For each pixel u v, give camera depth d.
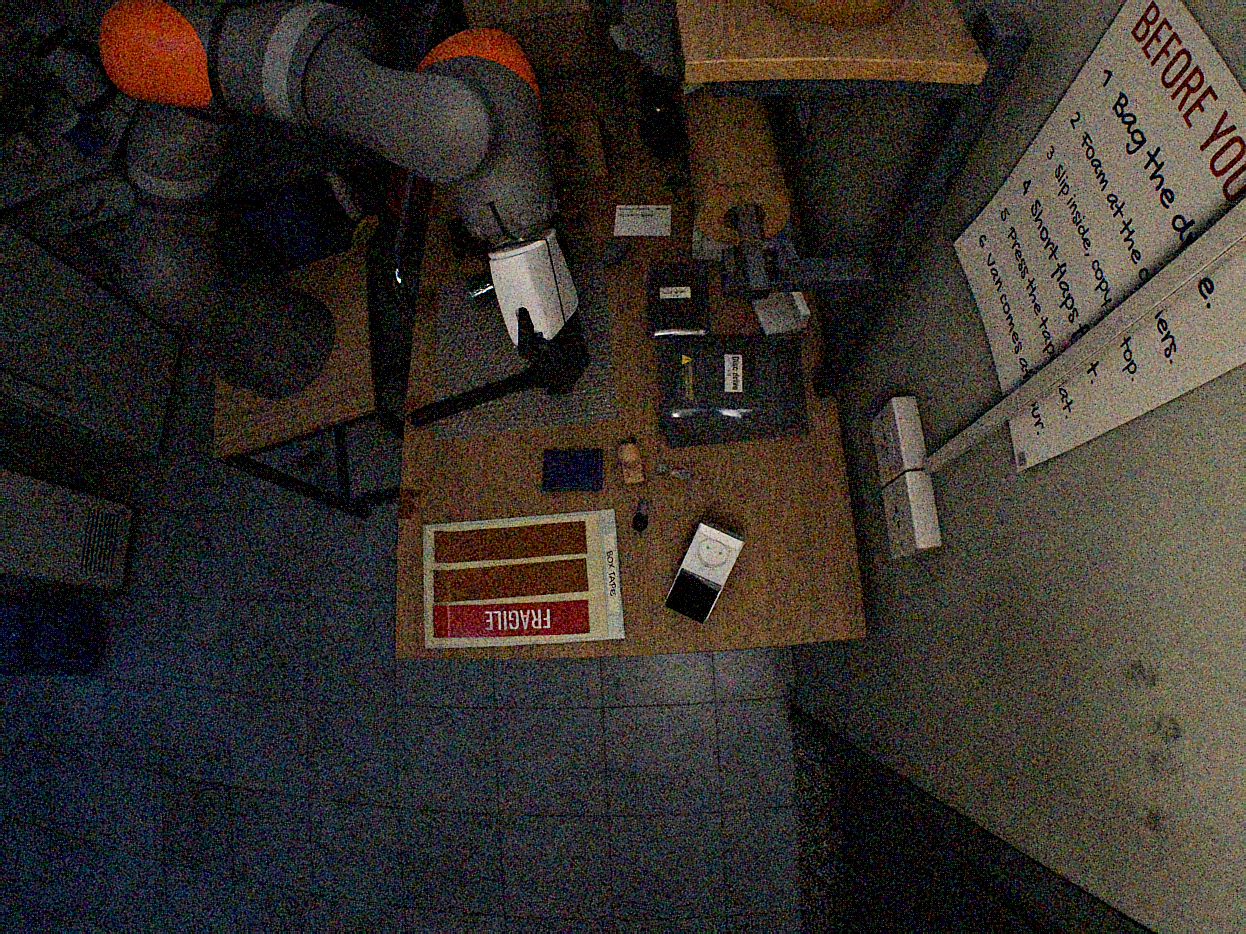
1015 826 0.407
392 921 1.357
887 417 0.645
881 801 1.034
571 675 1.547
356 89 0.446
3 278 1.187
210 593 1.682
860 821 1.165
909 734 0.663
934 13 0.334
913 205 0.475
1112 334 0.293
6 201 1.200
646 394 0.931
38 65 1.282
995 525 0.467
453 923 1.351
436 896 1.377
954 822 0.515
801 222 1.060
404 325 1.913
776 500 0.867
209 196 0.700
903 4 0.338
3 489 1.264
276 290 0.999
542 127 0.527
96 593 1.710
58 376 1.387
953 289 0.512
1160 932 0.232
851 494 0.901
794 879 1.338
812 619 0.811
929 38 0.326
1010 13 0.306
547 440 0.920
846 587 0.821
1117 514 0.310
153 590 1.699
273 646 1.619
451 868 1.401
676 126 1.045
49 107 1.324
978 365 0.481
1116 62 0.252
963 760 0.515
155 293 0.749
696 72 0.334
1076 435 0.347
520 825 1.431
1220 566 0.228
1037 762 0.387
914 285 0.600
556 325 0.622
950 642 0.558
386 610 1.633
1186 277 0.230
